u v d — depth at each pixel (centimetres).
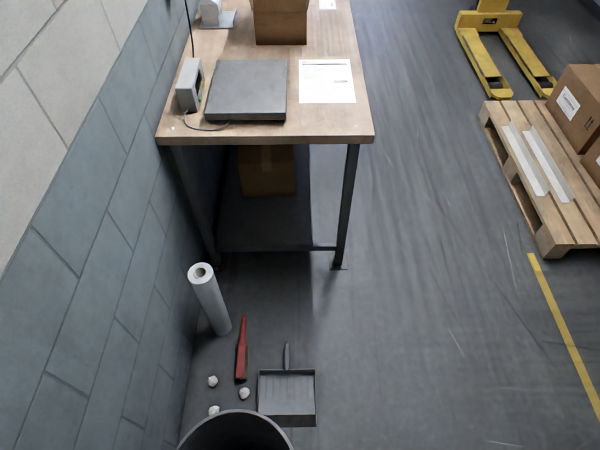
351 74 154.6
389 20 372.1
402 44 344.4
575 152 237.1
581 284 197.6
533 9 386.2
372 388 166.8
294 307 189.9
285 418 159.1
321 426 157.8
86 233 89.6
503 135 246.8
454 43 345.5
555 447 153.3
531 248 211.1
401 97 295.9
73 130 84.9
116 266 104.1
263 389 166.3
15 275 67.2
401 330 182.7
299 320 185.8
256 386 167.3
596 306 190.2
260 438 136.9
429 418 159.6
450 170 247.8
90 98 92.0
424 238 215.2
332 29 177.3
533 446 153.5
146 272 124.2
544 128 251.1
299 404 162.5
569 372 170.9
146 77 125.9
